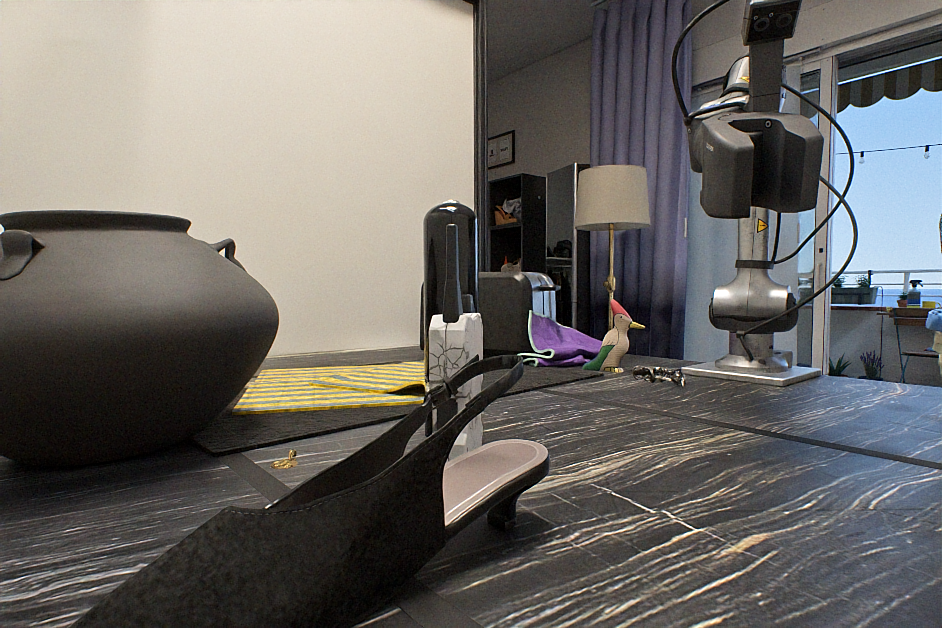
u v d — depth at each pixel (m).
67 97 0.923
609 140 3.140
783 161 0.455
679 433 0.530
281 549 0.215
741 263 0.865
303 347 1.208
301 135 1.187
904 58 3.236
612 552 0.292
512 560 0.284
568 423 0.571
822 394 0.720
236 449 0.471
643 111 2.969
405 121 1.355
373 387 0.725
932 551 0.292
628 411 0.626
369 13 1.280
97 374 0.375
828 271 2.733
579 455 0.462
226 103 1.086
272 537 0.216
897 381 4.657
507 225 3.842
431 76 1.400
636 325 0.904
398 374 0.834
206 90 1.061
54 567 0.279
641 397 0.706
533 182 3.781
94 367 0.372
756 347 0.850
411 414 0.311
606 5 3.306
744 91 0.720
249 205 1.122
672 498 0.367
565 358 0.986
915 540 0.304
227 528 0.213
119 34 0.967
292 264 1.185
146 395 0.405
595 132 3.212
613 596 0.250
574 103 3.850
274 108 1.147
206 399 0.456
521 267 3.752
